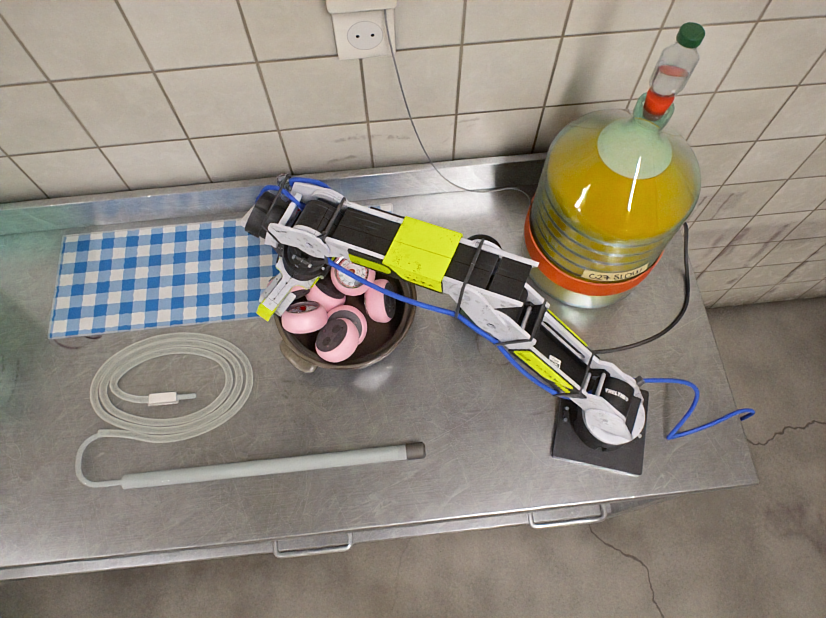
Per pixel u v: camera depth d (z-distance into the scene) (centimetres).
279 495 98.2
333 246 75.5
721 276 180.2
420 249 72.9
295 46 87.6
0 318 110.8
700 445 100.8
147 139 101.8
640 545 175.0
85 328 109.7
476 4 84.3
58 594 170.9
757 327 201.0
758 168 129.2
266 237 80.4
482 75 96.6
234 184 112.2
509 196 120.2
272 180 112.5
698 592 170.0
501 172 116.2
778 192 139.2
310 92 96.1
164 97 93.7
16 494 98.5
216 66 89.3
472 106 102.9
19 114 93.6
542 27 89.1
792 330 200.5
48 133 98.0
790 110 112.5
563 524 105.7
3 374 106.6
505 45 91.5
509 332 76.7
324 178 112.6
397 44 89.2
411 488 98.5
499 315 73.6
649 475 99.0
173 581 172.1
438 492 98.2
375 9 79.2
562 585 171.0
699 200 138.9
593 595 169.9
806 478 181.9
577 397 85.9
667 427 102.1
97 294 112.4
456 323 109.7
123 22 80.8
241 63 89.3
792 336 199.7
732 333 200.3
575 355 87.4
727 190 136.1
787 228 156.2
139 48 84.9
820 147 124.4
